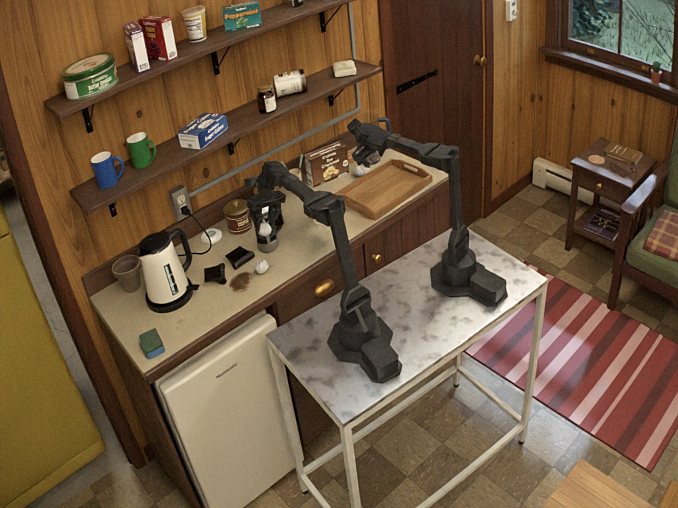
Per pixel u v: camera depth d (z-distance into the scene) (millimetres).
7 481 2375
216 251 2342
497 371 2900
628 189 3026
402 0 2794
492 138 3680
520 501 2326
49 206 1988
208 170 2407
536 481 2388
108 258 2227
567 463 2429
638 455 2373
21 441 2388
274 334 2028
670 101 3097
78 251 2127
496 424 2658
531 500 2320
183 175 2334
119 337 2003
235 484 2328
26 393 2351
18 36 1693
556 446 2509
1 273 2128
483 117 3575
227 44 2019
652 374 2715
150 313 2088
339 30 2602
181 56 1946
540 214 3909
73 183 2027
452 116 3363
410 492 2443
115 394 2455
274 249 2291
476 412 2729
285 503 2467
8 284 2164
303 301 2254
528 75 3759
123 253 2249
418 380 1839
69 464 2613
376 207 2438
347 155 2659
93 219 2129
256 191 2478
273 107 2286
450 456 2559
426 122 3227
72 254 2114
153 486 2584
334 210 1766
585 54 3510
